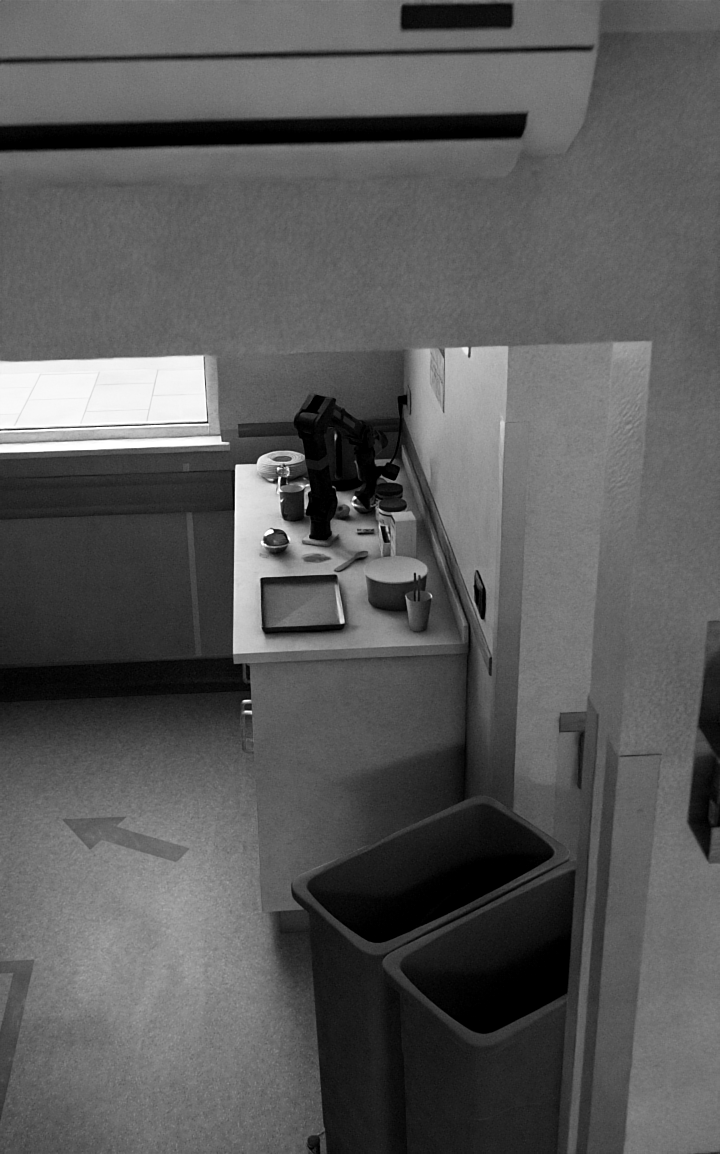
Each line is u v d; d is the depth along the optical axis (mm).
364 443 4054
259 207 1307
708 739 1548
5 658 5030
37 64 1056
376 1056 2506
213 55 1061
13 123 1096
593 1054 1780
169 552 4900
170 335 1352
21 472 4740
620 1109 1818
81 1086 3252
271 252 1325
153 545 4885
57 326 1341
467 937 2458
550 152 1201
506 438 2794
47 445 4737
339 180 1194
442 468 3787
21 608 4951
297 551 3965
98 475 4754
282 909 3725
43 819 4293
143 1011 3485
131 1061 3325
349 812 3610
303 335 1361
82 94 1079
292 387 4679
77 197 1292
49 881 3997
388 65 1077
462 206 1319
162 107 1093
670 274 1360
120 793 4423
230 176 1153
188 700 4987
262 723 3481
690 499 1462
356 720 3496
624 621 1541
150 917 3835
